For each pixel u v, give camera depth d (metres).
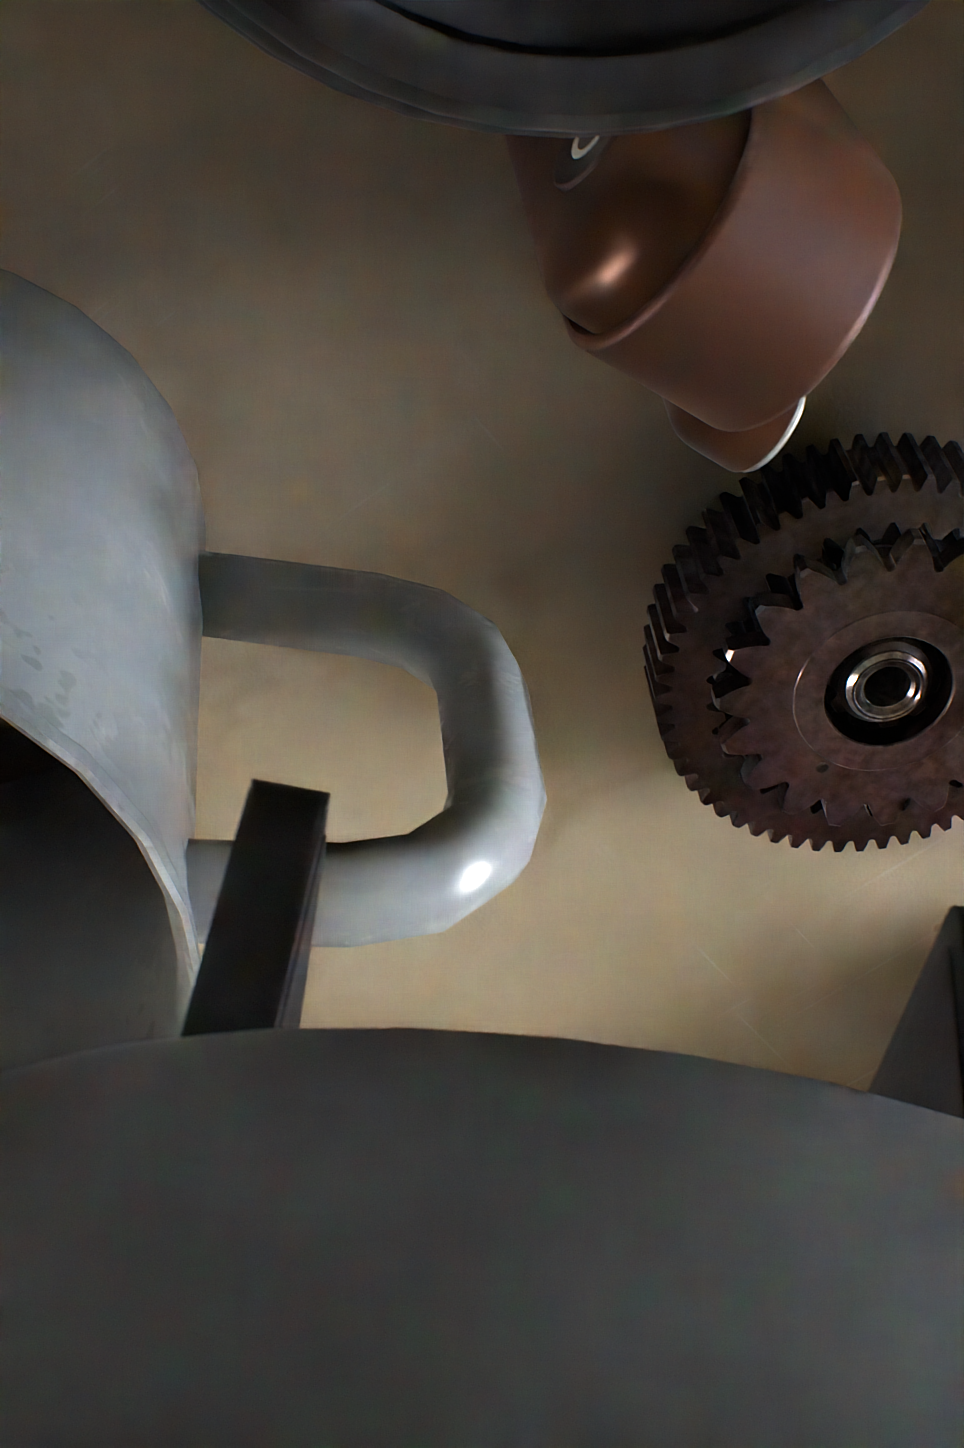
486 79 0.115
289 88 0.221
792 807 0.266
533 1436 0.057
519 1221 0.064
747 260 0.145
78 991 0.226
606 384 0.248
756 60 0.116
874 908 0.305
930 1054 0.101
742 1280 0.062
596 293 0.149
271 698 0.272
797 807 0.266
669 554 0.263
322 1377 0.059
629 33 0.116
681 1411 0.058
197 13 0.214
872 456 0.245
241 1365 0.059
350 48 0.113
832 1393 0.060
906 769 0.263
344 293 0.237
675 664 0.254
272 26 0.112
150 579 0.208
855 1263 0.064
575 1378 0.059
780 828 0.272
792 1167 0.068
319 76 0.123
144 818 0.176
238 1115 0.069
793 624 0.248
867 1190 0.067
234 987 0.090
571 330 0.158
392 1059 0.071
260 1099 0.069
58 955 0.234
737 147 0.145
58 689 0.176
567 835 0.291
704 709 0.259
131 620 0.198
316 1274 0.062
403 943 0.301
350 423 0.248
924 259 0.240
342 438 0.249
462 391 0.247
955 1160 0.071
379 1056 0.071
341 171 0.228
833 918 0.305
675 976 0.310
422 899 0.195
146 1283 0.062
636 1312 0.061
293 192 0.229
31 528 0.190
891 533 0.246
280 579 0.235
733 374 0.151
